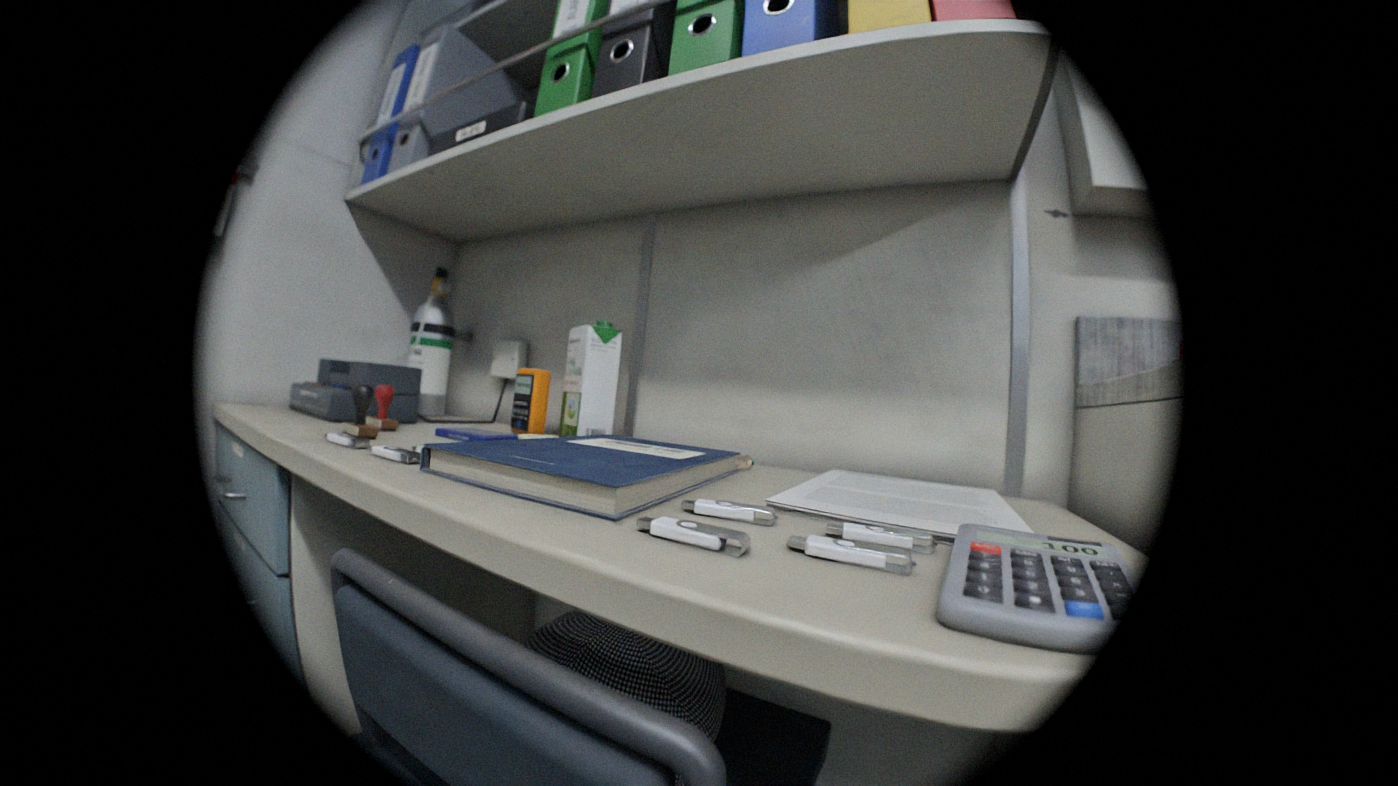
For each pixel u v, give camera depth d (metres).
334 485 0.347
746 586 0.205
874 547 0.246
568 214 0.848
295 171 0.725
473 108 0.818
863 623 0.172
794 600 0.192
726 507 0.324
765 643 0.174
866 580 0.222
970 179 0.569
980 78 0.382
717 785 0.163
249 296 0.678
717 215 0.753
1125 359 0.464
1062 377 0.508
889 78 0.409
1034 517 0.397
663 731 0.174
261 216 0.679
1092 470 0.428
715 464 0.488
